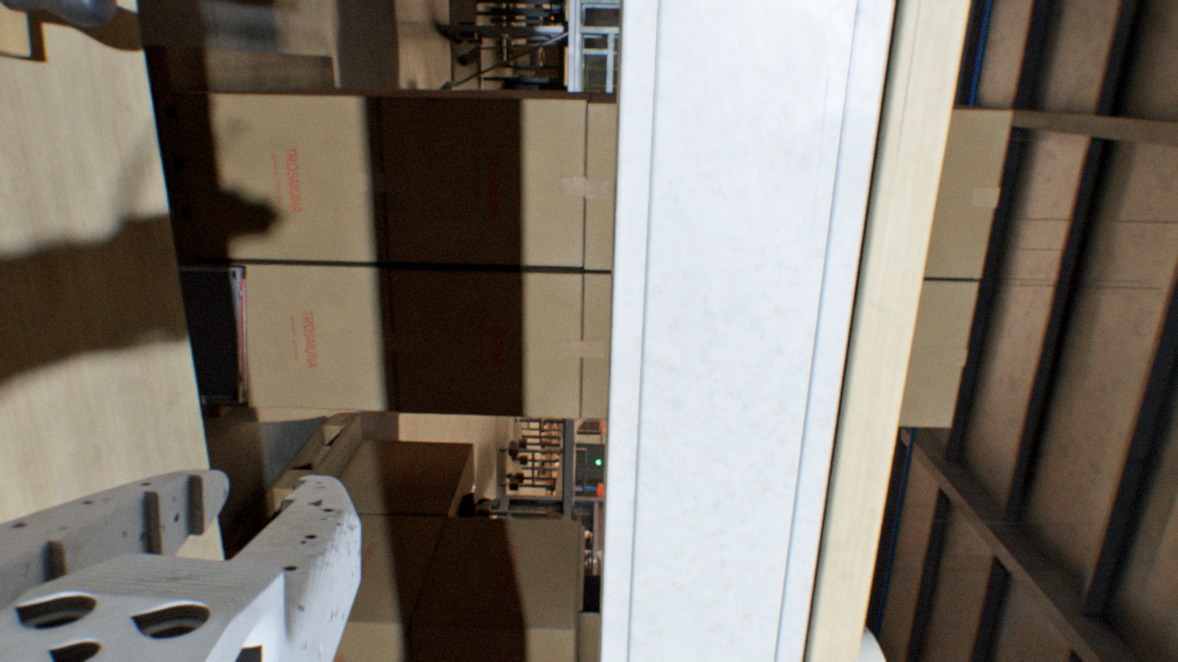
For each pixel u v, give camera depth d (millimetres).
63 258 433
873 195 248
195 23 2215
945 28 228
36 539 103
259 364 2081
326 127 1870
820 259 256
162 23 2049
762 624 305
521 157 1879
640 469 284
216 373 1926
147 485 124
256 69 2302
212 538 612
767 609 303
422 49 5007
